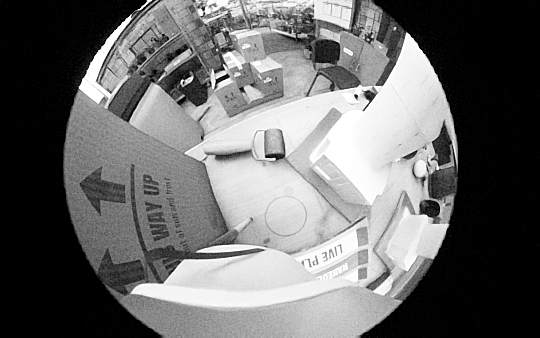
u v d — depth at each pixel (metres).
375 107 0.068
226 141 0.212
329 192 0.182
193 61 1.437
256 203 0.217
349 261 0.133
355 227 0.155
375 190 0.102
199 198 0.178
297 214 0.198
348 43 0.559
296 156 0.210
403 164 0.157
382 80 0.562
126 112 0.355
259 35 0.683
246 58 0.961
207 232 0.150
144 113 0.517
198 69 1.502
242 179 0.234
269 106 1.357
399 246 0.069
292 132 0.242
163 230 0.081
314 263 0.152
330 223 0.180
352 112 0.135
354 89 0.247
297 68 1.523
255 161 0.239
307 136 0.216
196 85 1.279
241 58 1.107
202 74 1.462
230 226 0.213
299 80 1.422
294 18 1.275
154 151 0.114
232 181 0.237
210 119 1.481
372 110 0.074
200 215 0.158
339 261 0.141
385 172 0.103
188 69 1.548
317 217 0.189
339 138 0.130
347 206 0.168
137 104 0.438
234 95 1.114
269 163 0.233
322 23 0.728
